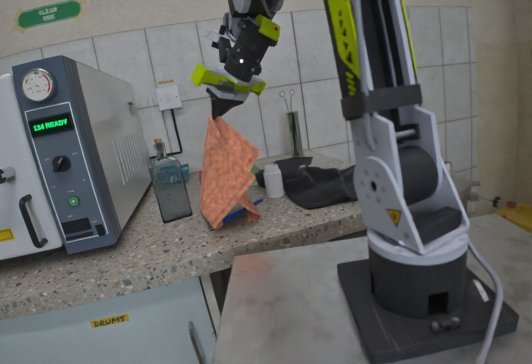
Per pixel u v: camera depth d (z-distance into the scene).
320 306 0.319
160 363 0.575
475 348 0.228
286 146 1.328
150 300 0.541
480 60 1.532
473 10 1.456
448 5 1.408
